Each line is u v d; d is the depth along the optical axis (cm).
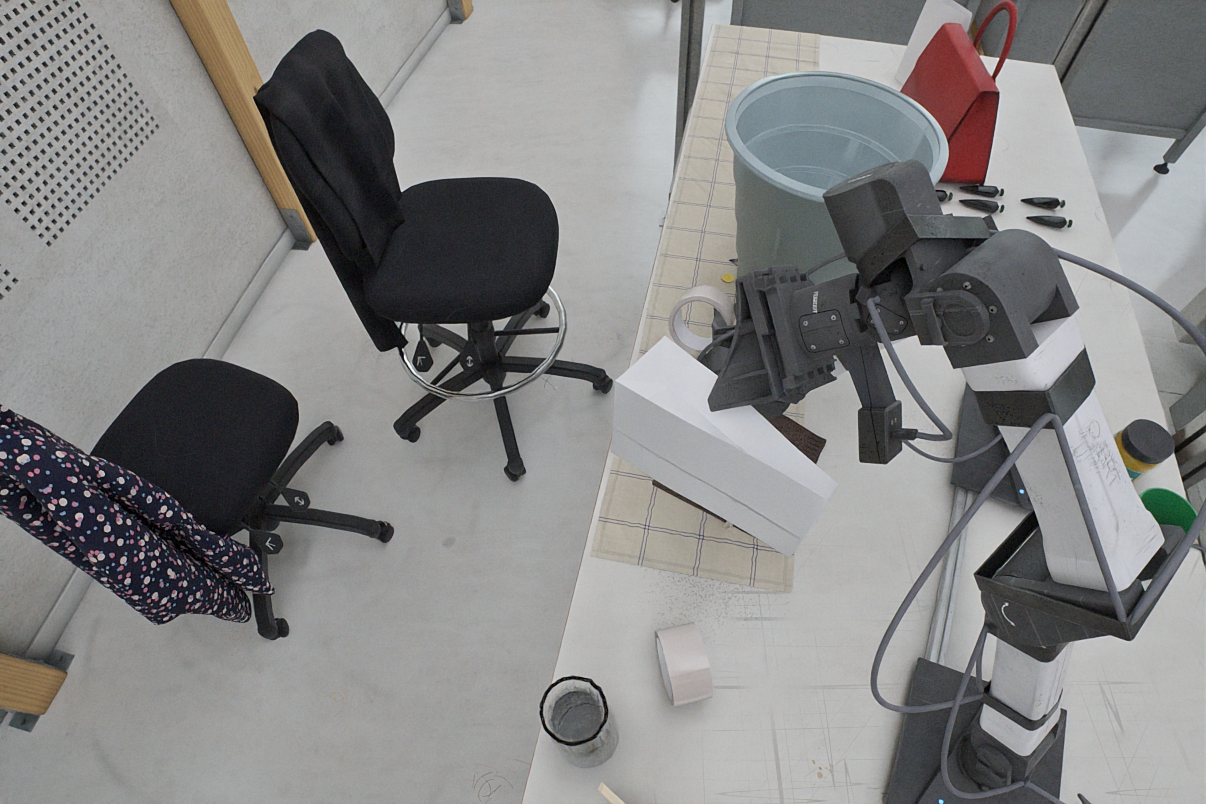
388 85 283.9
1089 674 80.3
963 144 122.8
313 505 183.4
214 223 199.4
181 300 191.8
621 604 88.8
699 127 143.0
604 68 294.7
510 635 162.7
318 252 237.7
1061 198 128.4
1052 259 38.4
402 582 170.8
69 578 166.2
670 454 61.3
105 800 143.6
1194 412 162.2
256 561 135.5
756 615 87.2
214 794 144.1
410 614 166.2
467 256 145.3
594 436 191.6
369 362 209.3
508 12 329.4
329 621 165.7
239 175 206.0
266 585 138.7
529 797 76.5
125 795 144.1
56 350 153.2
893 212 41.5
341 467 189.5
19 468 90.2
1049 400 37.6
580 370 188.3
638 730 80.2
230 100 190.8
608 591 89.8
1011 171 133.2
